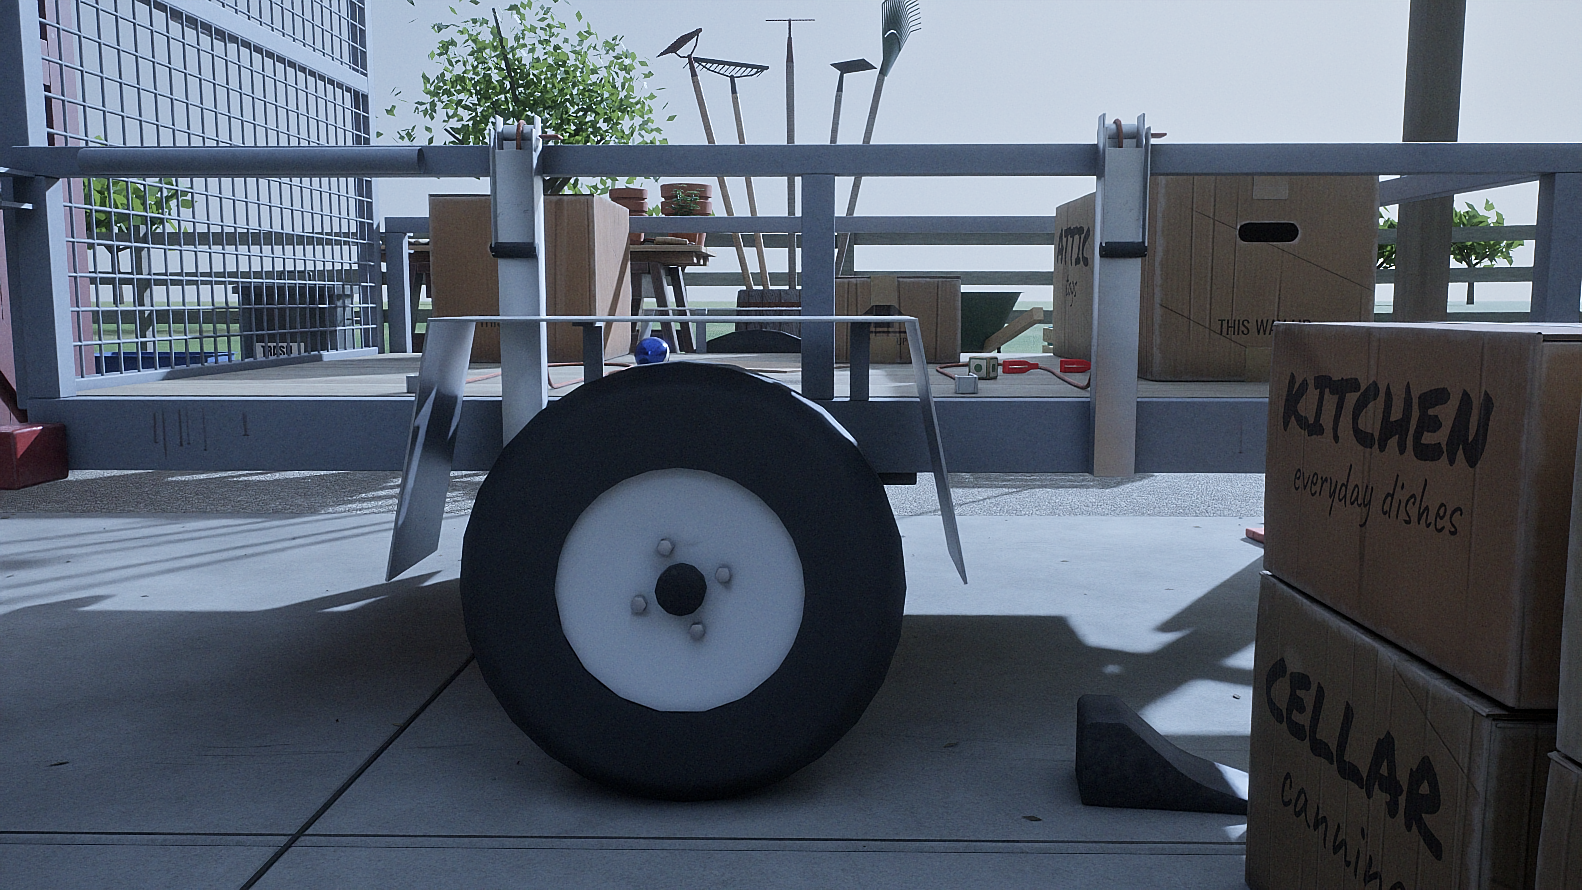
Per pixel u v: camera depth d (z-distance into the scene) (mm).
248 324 4828
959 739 1597
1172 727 1642
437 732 1624
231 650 2003
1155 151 1439
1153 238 1769
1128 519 3197
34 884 1202
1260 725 1158
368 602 2321
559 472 1331
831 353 1474
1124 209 1414
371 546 2848
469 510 3340
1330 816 995
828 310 1468
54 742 1587
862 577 1338
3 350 3730
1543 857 703
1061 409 1472
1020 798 1408
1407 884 864
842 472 1326
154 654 1981
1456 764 800
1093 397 1453
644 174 1456
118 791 1429
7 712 1702
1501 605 765
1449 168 1434
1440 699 819
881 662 1361
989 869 1233
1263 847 1149
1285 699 1094
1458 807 798
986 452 1480
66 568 2615
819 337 1472
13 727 1643
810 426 1326
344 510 3340
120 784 1449
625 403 1321
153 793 1423
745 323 4442
